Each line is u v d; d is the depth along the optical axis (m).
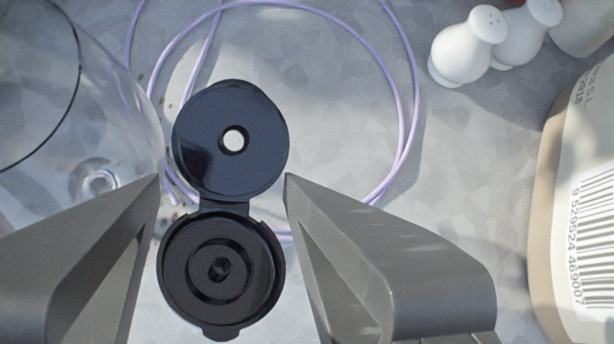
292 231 0.139
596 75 0.345
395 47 0.400
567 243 0.312
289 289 0.334
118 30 0.361
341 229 0.098
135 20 0.362
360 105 0.380
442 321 0.076
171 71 0.360
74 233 0.088
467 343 0.076
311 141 0.365
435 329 0.076
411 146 0.378
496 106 0.403
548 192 0.353
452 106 0.395
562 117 0.370
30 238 0.083
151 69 0.357
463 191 0.376
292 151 0.360
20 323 0.064
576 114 0.351
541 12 0.341
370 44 0.396
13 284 0.067
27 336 0.064
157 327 0.312
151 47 0.362
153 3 0.372
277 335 0.324
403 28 0.406
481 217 0.373
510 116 0.403
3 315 0.063
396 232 0.096
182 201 0.336
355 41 0.394
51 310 0.066
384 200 0.363
